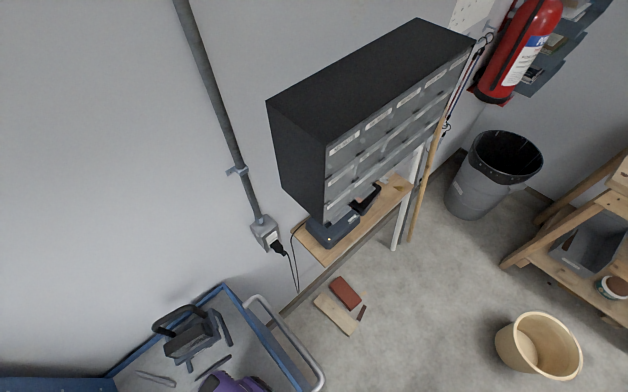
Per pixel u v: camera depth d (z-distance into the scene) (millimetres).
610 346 1499
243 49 410
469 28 906
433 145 1239
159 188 463
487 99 1231
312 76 535
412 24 638
